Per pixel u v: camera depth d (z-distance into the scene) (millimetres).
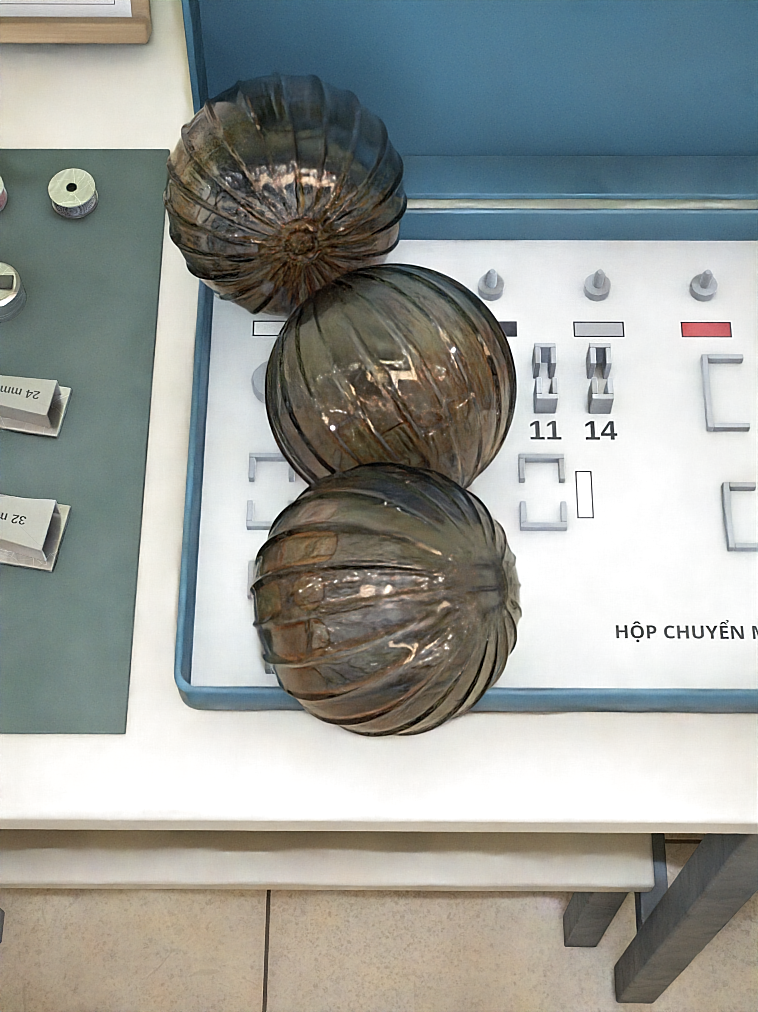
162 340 870
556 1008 1496
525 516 809
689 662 781
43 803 763
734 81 845
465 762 770
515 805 761
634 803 761
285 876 1248
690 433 834
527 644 785
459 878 1247
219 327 862
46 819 763
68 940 1525
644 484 821
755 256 879
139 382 855
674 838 1562
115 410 848
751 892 1074
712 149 878
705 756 770
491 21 818
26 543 798
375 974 1510
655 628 788
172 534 821
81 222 898
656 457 828
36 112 935
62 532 816
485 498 819
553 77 844
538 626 789
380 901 1538
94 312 874
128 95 939
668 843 1561
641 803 761
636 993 1444
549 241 884
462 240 885
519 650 784
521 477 818
